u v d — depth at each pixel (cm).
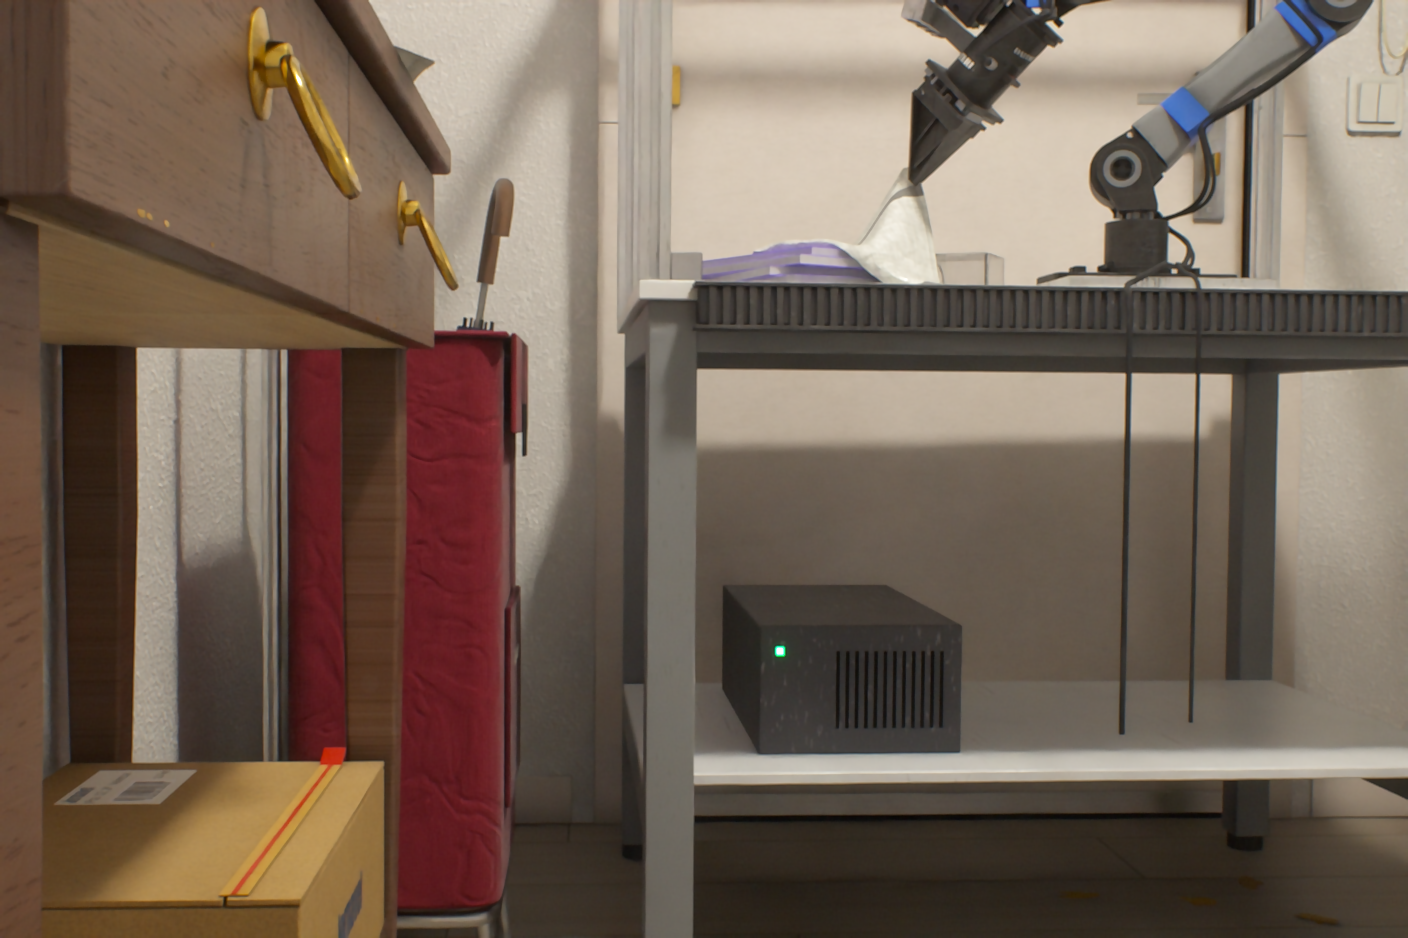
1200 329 142.8
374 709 119.0
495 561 148.0
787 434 223.6
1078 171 224.4
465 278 219.7
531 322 220.5
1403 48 224.0
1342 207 226.6
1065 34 223.4
